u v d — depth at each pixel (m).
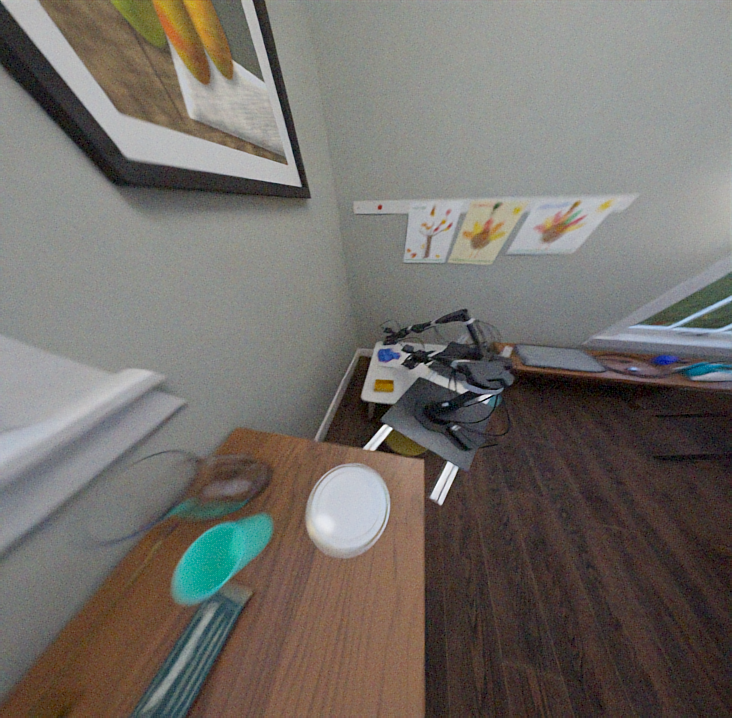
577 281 0.896
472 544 0.795
